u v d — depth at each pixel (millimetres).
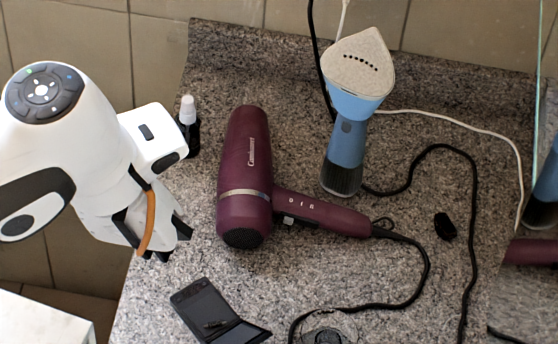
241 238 1554
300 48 1708
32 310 1539
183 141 1144
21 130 1002
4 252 2392
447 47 1684
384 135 1720
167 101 1894
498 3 1596
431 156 1703
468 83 1709
